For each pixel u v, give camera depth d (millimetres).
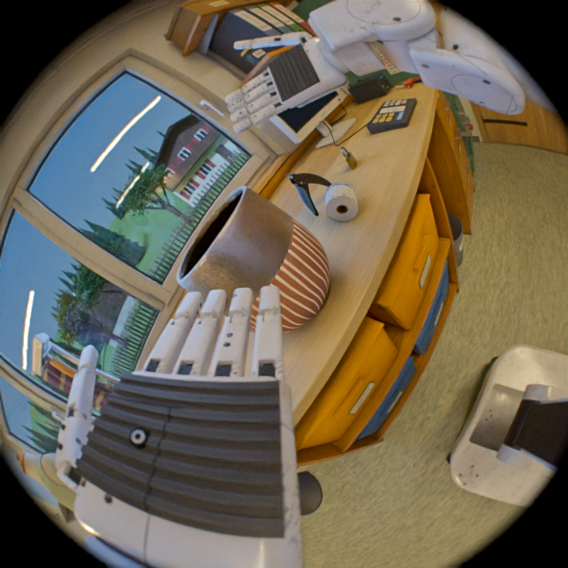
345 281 369
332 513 696
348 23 57
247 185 881
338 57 100
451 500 359
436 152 663
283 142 852
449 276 848
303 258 291
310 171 721
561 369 163
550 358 222
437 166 733
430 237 568
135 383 70
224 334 114
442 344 867
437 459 569
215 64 538
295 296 292
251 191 273
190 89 582
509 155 719
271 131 805
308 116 660
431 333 798
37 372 292
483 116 720
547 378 206
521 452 112
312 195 610
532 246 561
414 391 862
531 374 270
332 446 585
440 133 554
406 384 784
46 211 392
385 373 595
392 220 350
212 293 154
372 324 487
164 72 470
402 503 522
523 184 623
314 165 727
